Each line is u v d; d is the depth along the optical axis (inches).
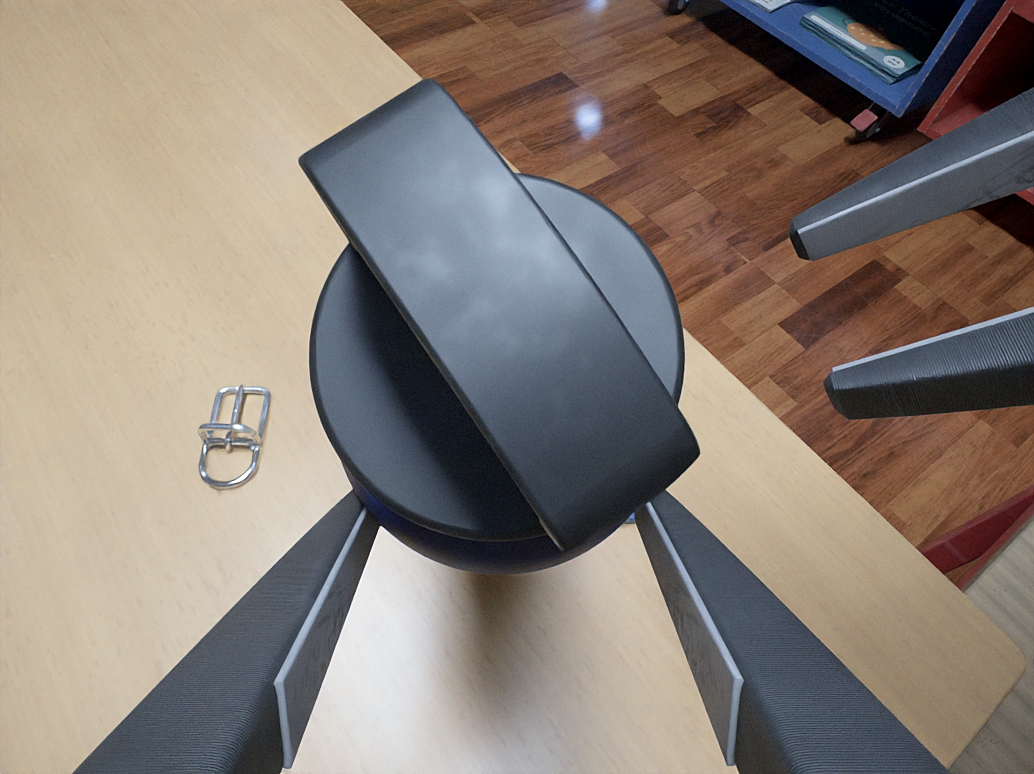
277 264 19.12
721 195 52.25
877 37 55.46
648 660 14.06
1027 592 18.79
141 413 16.26
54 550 14.35
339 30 25.63
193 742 3.01
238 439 15.74
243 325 17.89
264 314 18.14
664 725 13.41
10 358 16.80
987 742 16.61
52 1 25.18
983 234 52.09
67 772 12.25
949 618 15.05
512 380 2.40
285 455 15.95
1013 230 52.60
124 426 16.04
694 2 67.78
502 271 2.44
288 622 3.94
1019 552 19.43
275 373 17.16
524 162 52.58
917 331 46.16
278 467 15.77
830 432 41.16
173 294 18.27
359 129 2.67
